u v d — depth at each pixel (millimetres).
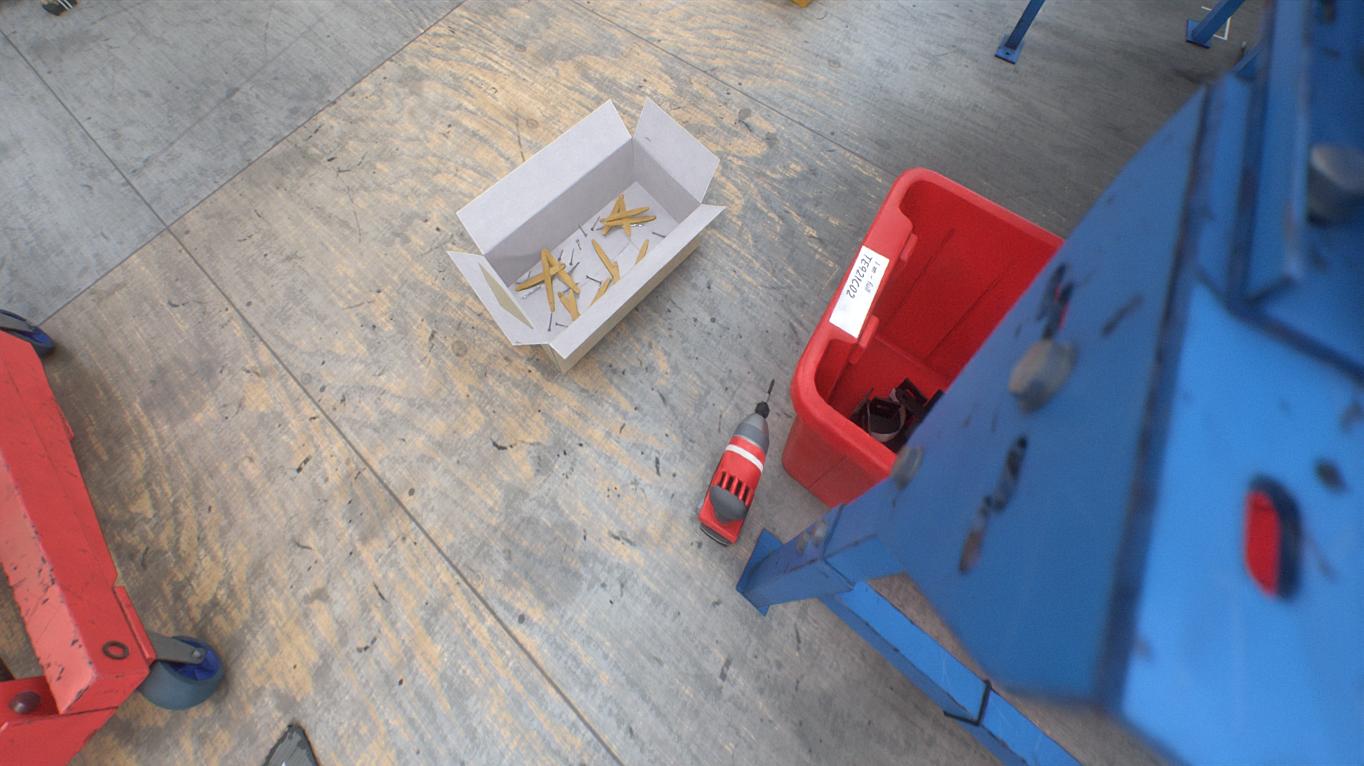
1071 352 127
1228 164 113
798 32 1283
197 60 1277
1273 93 116
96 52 1300
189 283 964
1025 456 126
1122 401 100
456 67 1245
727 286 938
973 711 361
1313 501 80
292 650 684
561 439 811
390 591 715
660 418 824
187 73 1254
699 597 704
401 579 722
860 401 826
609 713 646
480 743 634
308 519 762
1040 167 1058
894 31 1277
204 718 651
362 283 956
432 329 908
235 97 1209
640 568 722
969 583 121
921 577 149
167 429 831
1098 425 103
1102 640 76
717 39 1276
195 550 745
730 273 951
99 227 1032
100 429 833
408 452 806
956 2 1329
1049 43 1244
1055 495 105
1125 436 94
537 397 844
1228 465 83
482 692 658
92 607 546
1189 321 96
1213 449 84
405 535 749
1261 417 87
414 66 1250
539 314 914
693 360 870
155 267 983
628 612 697
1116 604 78
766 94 1178
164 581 726
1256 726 68
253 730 645
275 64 1263
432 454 804
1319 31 129
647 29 1301
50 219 1044
